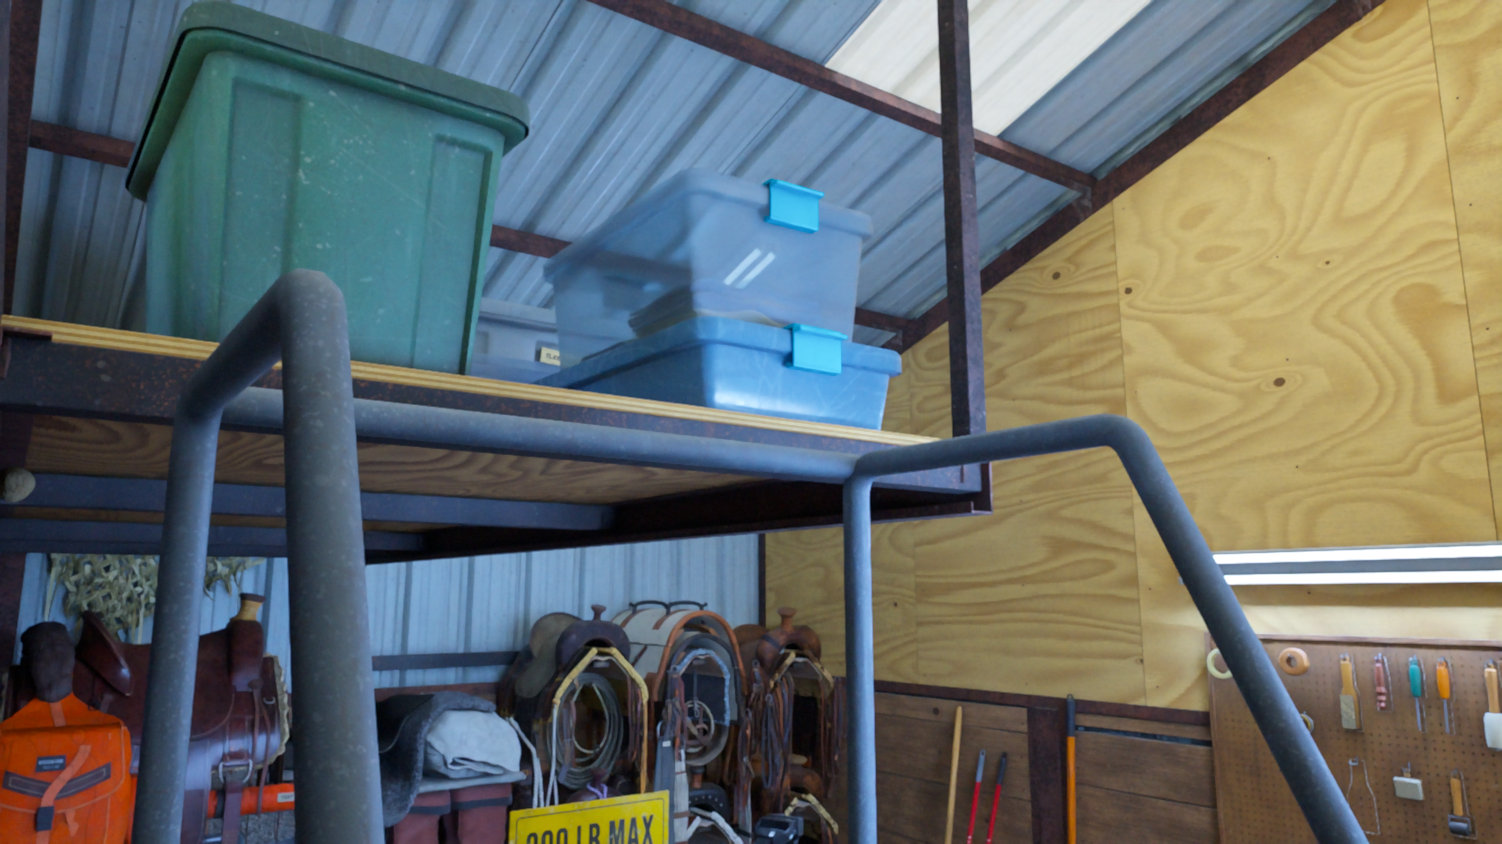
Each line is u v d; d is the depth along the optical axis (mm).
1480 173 3169
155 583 4069
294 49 1154
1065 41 3597
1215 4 3577
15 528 2898
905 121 3717
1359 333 3408
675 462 894
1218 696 3635
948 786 4638
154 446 1534
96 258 3643
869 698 980
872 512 1722
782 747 4878
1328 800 630
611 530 2522
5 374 853
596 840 787
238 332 496
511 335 2403
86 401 887
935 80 3655
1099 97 3923
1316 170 3581
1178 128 4034
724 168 3865
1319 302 3525
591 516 2481
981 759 4472
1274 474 3589
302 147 1178
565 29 3146
